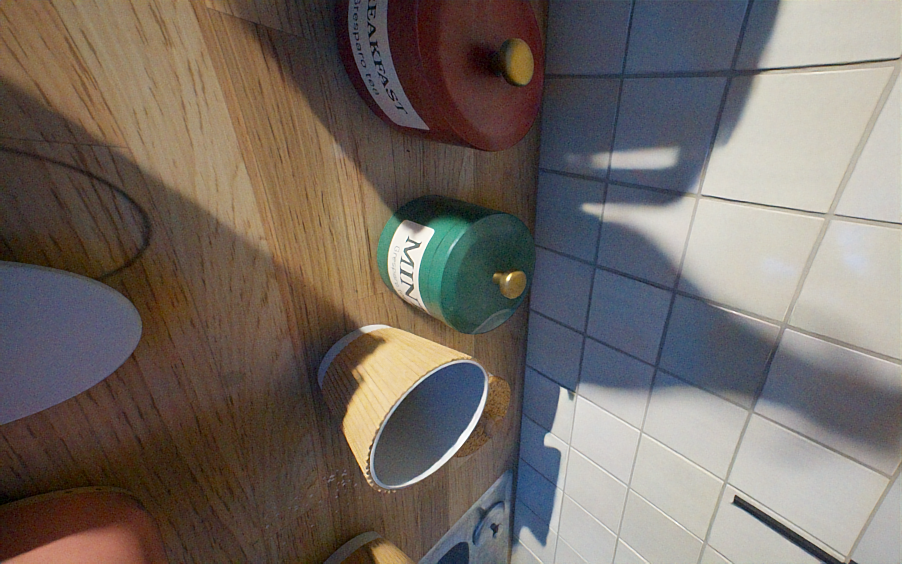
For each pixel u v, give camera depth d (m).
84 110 0.176
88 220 0.184
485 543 0.611
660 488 0.446
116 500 0.208
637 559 0.504
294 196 0.239
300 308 0.262
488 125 0.240
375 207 0.283
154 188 0.195
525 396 0.566
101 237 0.188
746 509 0.377
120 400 0.211
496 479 0.582
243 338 0.241
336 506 0.342
